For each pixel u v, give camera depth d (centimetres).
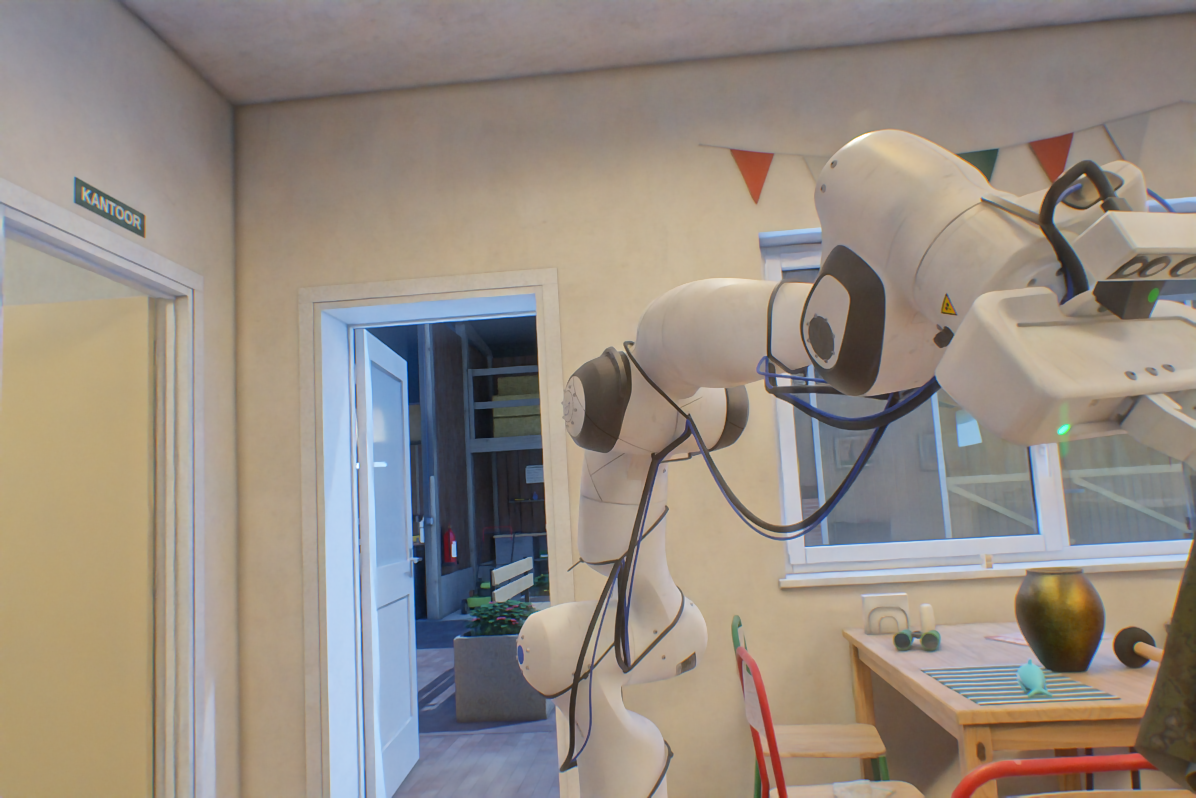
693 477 324.8
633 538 92.3
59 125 250.3
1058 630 213.3
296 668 329.6
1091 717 182.6
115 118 276.9
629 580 105.6
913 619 312.3
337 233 347.8
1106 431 43.2
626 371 93.1
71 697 294.3
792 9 311.0
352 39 314.1
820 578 314.0
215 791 309.1
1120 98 326.9
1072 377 40.3
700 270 333.4
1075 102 328.2
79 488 302.5
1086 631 212.5
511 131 346.3
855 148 58.4
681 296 84.2
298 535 335.3
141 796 289.3
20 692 295.4
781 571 318.2
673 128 340.7
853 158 58.0
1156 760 43.1
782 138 336.5
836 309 59.0
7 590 299.6
